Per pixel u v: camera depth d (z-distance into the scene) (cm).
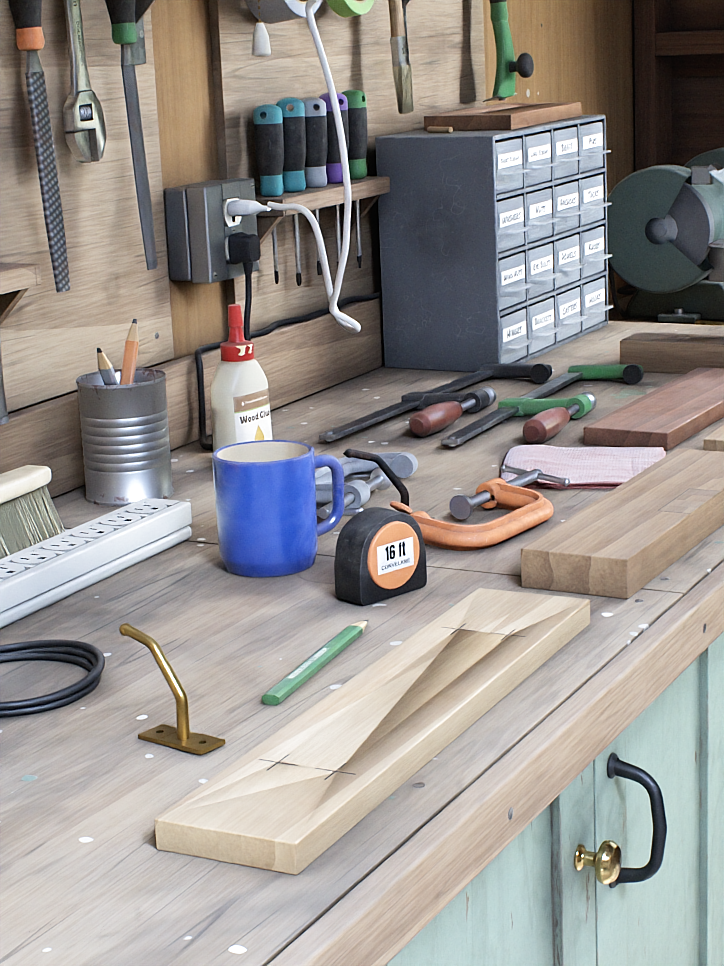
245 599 150.0
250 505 153.8
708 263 282.1
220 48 208.3
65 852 105.8
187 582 155.2
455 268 235.2
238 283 215.3
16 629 145.1
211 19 207.9
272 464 152.9
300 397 225.8
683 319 289.3
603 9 311.0
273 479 153.2
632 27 324.9
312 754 113.2
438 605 146.4
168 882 101.6
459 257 234.6
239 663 135.3
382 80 242.3
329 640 139.4
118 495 180.1
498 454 194.2
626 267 283.1
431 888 104.7
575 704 124.7
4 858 105.4
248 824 103.8
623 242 282.4
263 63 216.4
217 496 156.0
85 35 186.6
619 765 152.6
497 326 234.4
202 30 206.9
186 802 107.1
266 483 153.2
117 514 164.4
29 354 182.6
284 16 211.0
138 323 198.4
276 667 134.2
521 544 161.8
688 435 197.2
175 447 202.8
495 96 262.5
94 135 182.6
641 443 193.5
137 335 185.3
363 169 230.2
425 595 149.0
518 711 123.9
